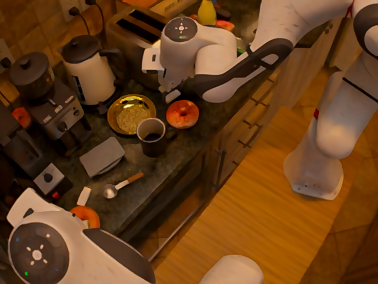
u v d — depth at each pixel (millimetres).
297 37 538
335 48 1991
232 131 1269
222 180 1731
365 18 396
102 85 943
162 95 948
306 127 1090
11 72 705
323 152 680
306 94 2160
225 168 1616
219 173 1307
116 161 891
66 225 315
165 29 658
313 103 2118
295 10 488
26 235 276
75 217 421
